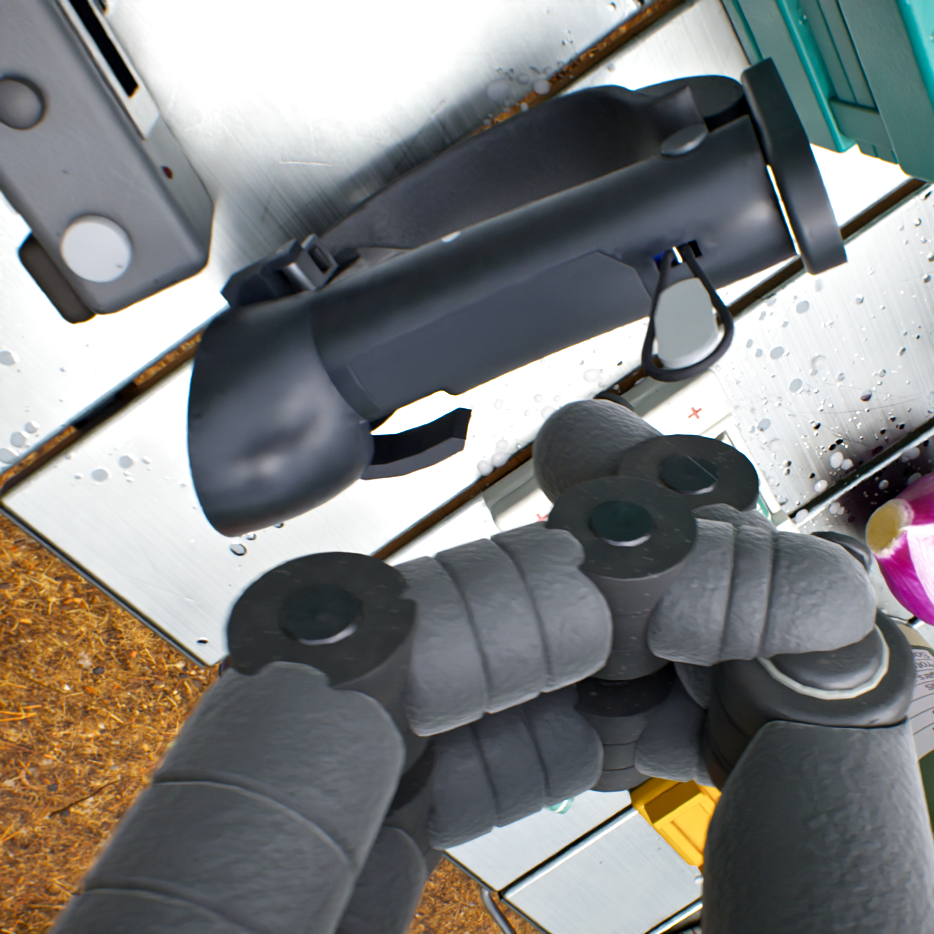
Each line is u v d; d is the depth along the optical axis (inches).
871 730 4.72
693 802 17.41
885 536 14.61
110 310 8.79
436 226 10.37
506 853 18.07
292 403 8.45
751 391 14.23
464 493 14.05
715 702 5.38
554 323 8.20
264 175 10.74
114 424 11.70
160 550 12.75
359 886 4.81
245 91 10.26
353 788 4.06
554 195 8.02
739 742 5.19
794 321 13.82
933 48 8.24
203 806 3.70
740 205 7.34
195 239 8.73
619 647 5.14
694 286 7.06
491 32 10.67
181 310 11.23
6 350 10.90
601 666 5.11
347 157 10.90
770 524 6.04
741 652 4.98
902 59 8.53
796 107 11.24
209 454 8.32
